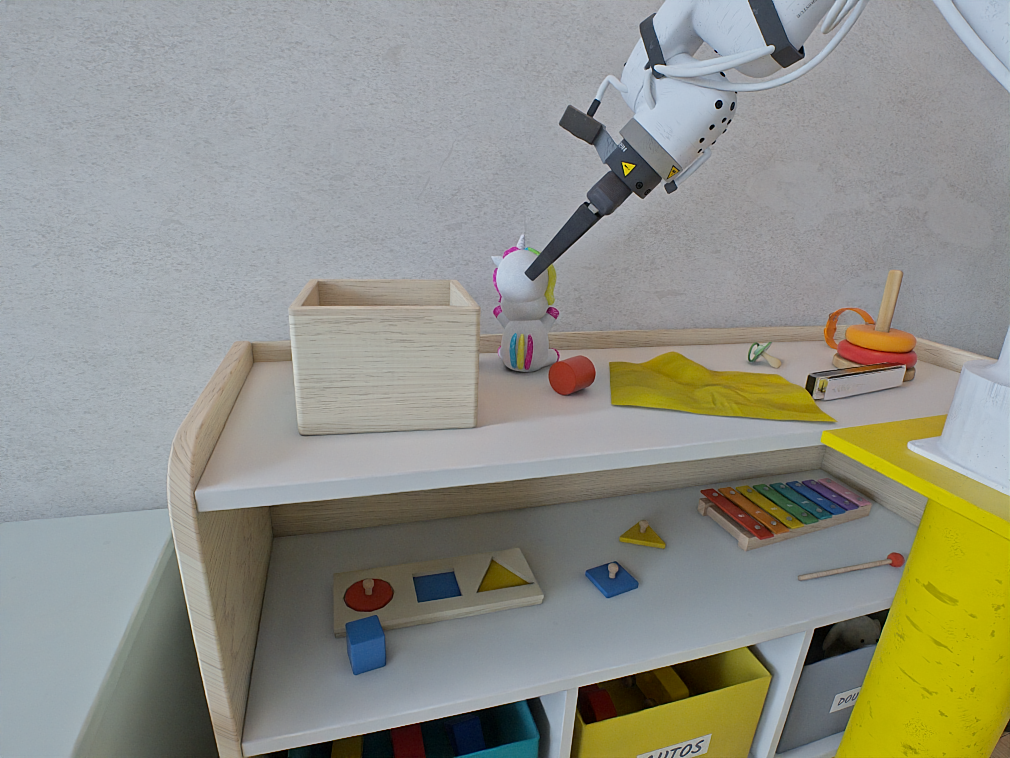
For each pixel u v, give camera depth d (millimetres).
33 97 540
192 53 569
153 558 579
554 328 795
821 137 822
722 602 665
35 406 631
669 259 813
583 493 878
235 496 391
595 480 877
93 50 542
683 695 776
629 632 613
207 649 419
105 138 570
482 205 710
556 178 727
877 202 892
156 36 555
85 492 679
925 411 607
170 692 604
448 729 761
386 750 742
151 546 599
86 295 612
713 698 665
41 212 574
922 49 825
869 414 590
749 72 496
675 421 548
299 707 501
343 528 776
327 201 656
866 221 898
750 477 976
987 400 394
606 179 556
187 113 585
